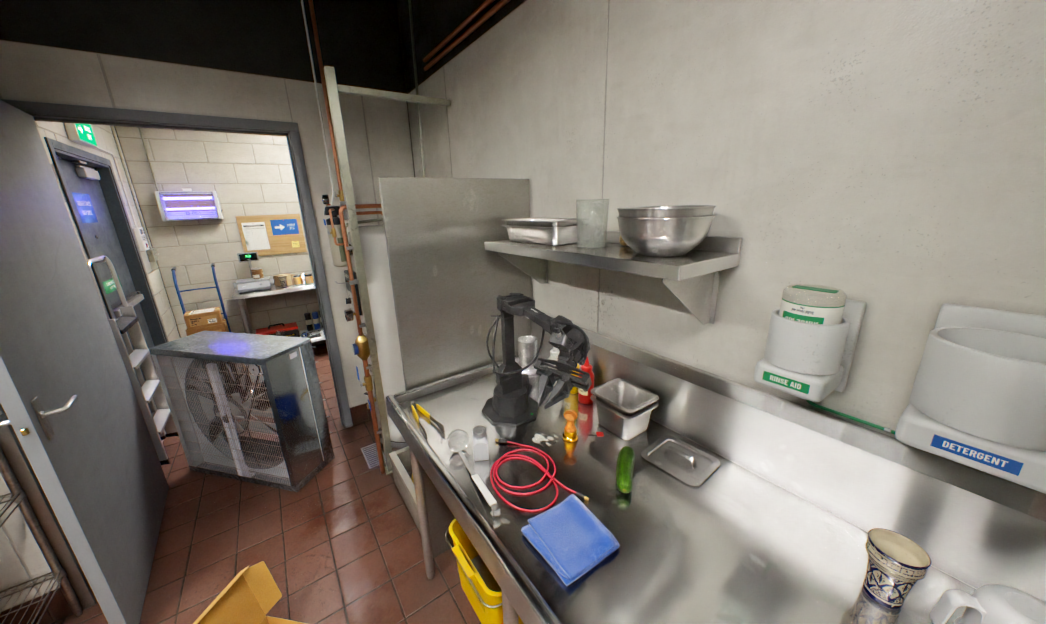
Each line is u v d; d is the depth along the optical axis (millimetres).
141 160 3360
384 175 2591
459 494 917
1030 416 503
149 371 2470
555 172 1463
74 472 1312
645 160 1124
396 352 2363
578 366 1421
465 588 1453
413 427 1203
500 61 1622
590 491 956
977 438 545
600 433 1189
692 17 938
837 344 724
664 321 1175
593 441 1154
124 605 1424
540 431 1215
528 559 780
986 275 629
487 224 1523
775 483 959
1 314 1135
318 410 2322
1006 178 594
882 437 762
